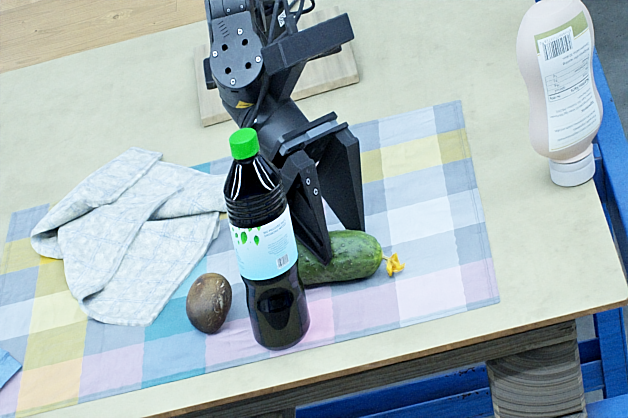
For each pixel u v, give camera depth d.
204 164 2.408
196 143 2.464
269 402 2.018
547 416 2.033
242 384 1.982
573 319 1.991
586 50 2.100
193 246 2.231
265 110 2.088
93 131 2.568
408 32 2.588
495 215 2.140
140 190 2.383
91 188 2.369
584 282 1.985
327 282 2.106
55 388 2.058
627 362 3.109
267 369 1.994
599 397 3.420
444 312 2.001
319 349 2.001
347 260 2.071
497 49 2.482
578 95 2.111
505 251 2.072
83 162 2.498
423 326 1.990
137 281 2.198
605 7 4.728
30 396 2.057
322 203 2.058
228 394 1.972
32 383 2.078
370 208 2.217
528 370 2.011
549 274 2.014
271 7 2.544
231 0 2.127
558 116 2.108
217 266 2.190
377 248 2.076
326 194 2.128
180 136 2.492
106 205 2.321
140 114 2.576
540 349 2.005
